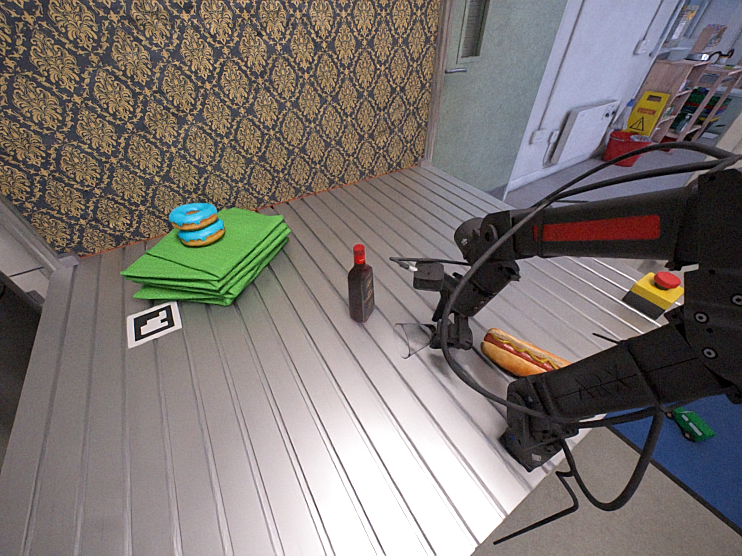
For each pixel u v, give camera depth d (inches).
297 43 29.65
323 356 21.69
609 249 9.35
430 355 21.75
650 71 112.42
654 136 130.34
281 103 31.94
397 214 36.44
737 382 6.33
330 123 36.07
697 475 41.28
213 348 22.20
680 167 8.01
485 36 55.64
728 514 38.10
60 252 28.94
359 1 30.46
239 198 35.30
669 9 98.29
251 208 36.80
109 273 28.41
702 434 42.80
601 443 44.44
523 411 11.74
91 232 29.37
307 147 36.22
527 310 24.96
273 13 27.34
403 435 18.14
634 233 8.58
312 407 19.41
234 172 33.35
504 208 37.52
